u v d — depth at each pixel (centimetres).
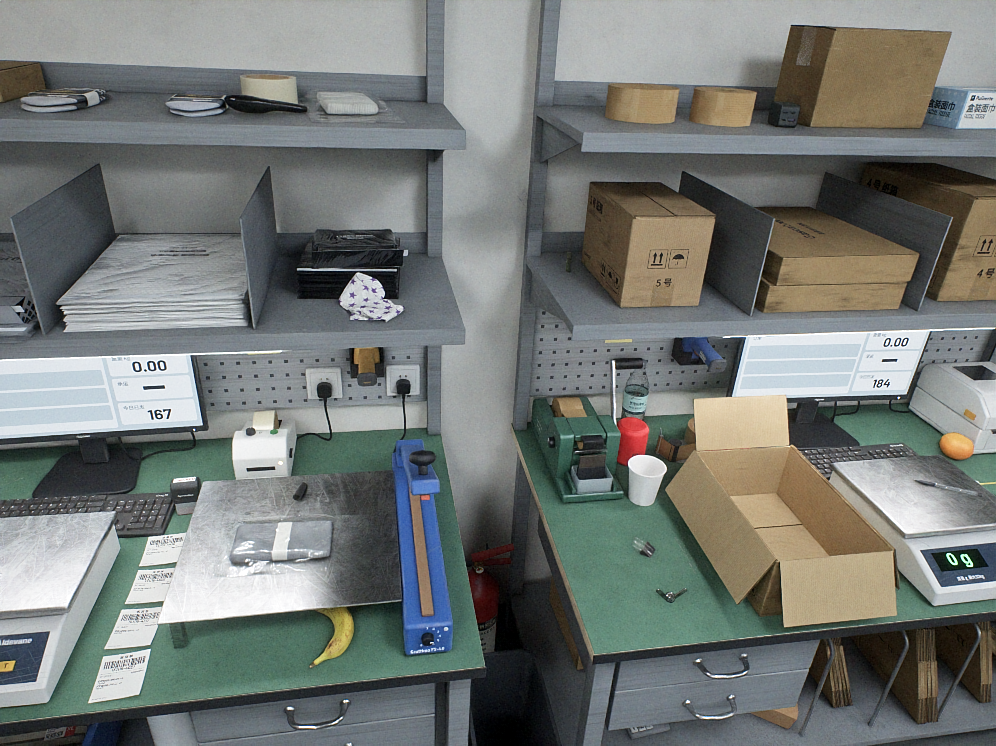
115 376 155.4
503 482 207.1
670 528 157.7
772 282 139.8
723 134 126.3
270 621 129.1
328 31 143.9
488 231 169.8
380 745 136.3
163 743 153.8
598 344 186.2
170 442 179.0
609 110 138.4
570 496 162.1
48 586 119.9
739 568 135.3
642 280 138.6
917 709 181.2
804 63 140.7
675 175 171.1
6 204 149.1
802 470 159.6
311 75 144.3
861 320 142.2
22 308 119.2
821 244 144.8
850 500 160.3
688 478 157.9
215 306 123.1
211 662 120.7
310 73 144.1
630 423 176.2
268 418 167.0
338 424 188.2
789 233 151.4
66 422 158.1
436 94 147.3
